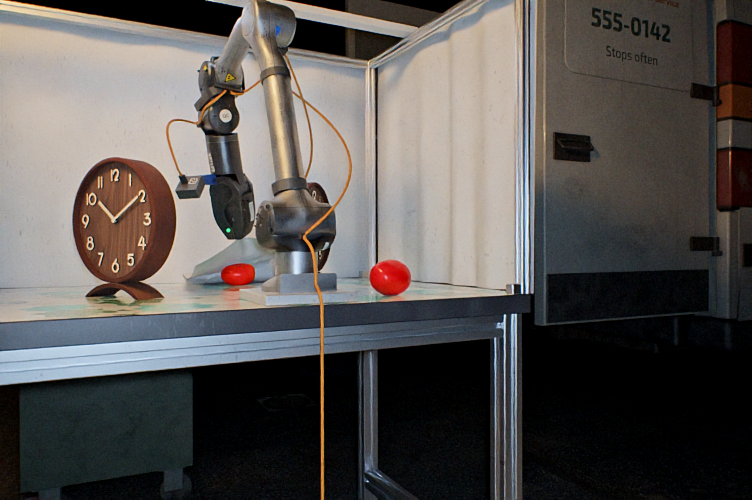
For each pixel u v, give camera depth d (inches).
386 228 58.26
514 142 39.40
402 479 76.96
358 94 60.32
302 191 34.57
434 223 51.17
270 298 31.22
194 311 28.98
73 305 32.08
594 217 86.57
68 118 47.55
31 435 61.34
